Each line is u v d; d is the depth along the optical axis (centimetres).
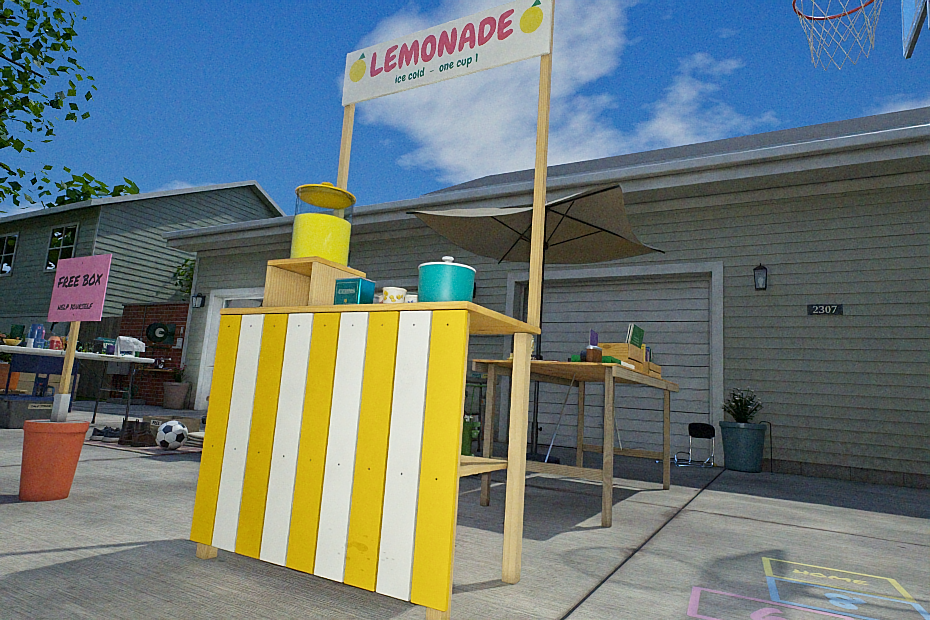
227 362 178.6
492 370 294.0
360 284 163.1
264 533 158.9
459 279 154.1
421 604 131.6
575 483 387.9
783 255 600.0
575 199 479.9
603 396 689.4
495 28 205.2
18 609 128.8
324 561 147.2
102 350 618.6
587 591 164.9
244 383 173.2
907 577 206.5
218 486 171.4
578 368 288.9
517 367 177.2
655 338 670.8
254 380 171.3
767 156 569.8
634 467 520.5
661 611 152.7
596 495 342.0
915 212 551.4
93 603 134.3
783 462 569.9
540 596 157.7
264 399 167.9
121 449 409.1
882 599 178.1
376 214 826.6
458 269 154.2
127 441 435.1
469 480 368.5
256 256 1010.7
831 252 579.4
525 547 209.2
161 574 156.4
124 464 345.4
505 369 319.7
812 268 584.7
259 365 171.4
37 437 236.0
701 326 648.3
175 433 416.0
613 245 578.7
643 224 677.4
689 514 300.2
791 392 574.7
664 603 159.2
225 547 165.4
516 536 168.3
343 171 233.1
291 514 156.2
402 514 138.1
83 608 131.1
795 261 592.7
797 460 562.6
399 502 139.1
